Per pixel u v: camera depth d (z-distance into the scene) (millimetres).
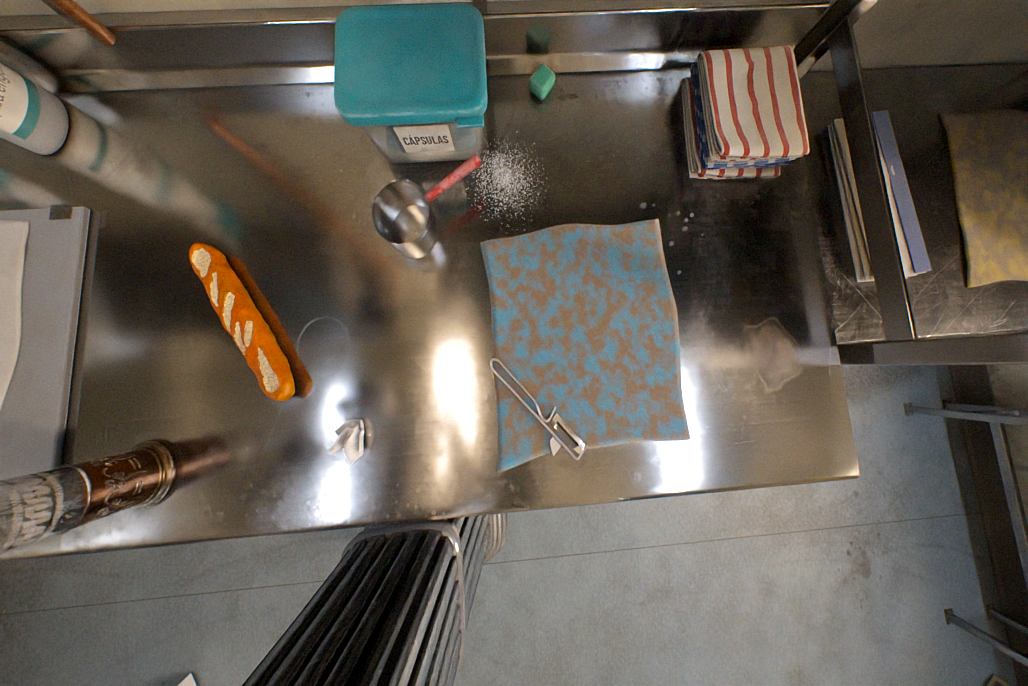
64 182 366
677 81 408
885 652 1186
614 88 404
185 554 1151
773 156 359
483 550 843
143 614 1124
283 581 1151
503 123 393
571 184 386
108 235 361
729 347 368
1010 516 1189
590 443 348
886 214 336
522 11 344
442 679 439
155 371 344
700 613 1183
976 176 449
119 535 323
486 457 344
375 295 362
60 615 1115
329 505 333
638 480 346
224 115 383
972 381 1269
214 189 371
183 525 326
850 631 1192
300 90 390
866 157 352
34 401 329
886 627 1197
